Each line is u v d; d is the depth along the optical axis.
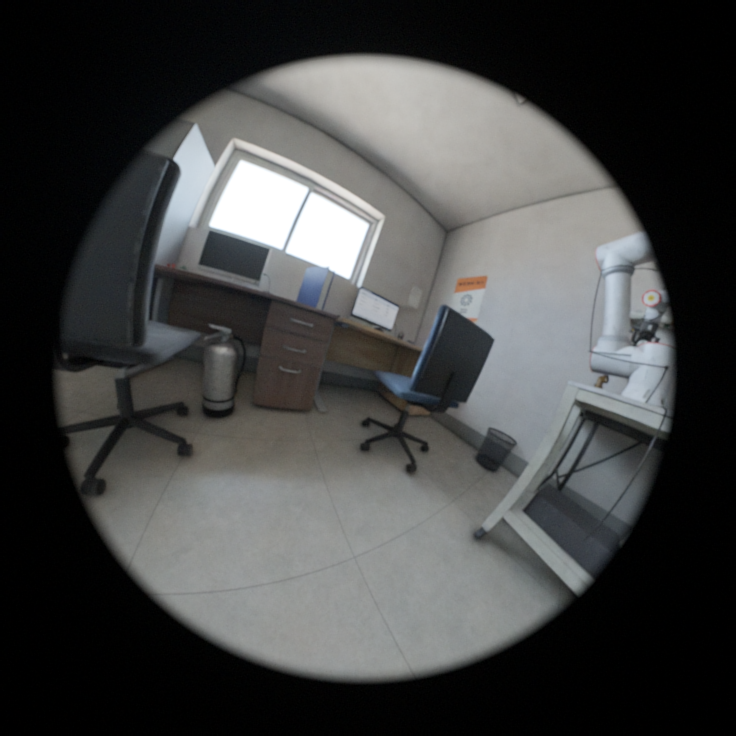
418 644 0.134
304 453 0.734
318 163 1.036
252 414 0.858
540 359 0.978
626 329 0.231
